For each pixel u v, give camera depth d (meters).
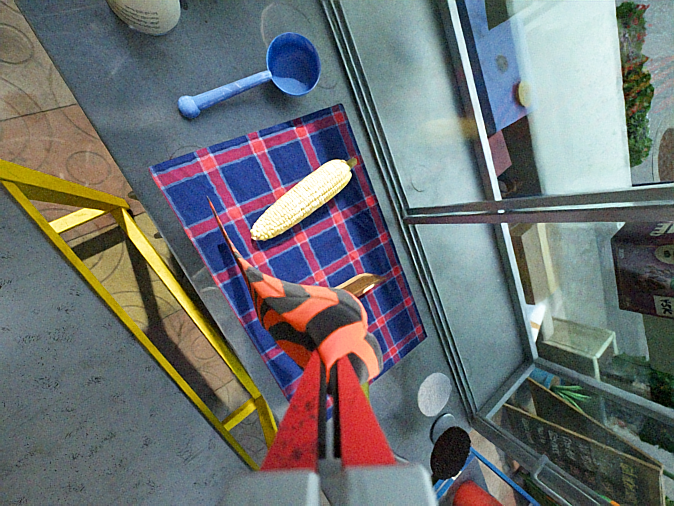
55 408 0.394
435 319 0.558
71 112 0.897
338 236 0.447
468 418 0.640
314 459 0.053
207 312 1.133
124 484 0.440
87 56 0.293
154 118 0.324
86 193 0.641
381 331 0.503
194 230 0.351
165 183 0.333
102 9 0.295
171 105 0.331
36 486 0.392
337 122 0.430
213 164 0.355
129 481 0.443
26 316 0.373
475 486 1.660
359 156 0.452
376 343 0.124
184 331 1.100
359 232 0.464
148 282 1.032
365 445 0.056
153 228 1.025
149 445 0.452
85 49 0.292
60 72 0.285
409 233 0.514
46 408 0.390
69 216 0.814
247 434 1.252
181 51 0.331
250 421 1.253
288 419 0.063
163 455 0.463
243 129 0.369
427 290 0.549
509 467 2.288
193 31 0.335
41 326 0.380
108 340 0.416
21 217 0.363
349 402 0.067
